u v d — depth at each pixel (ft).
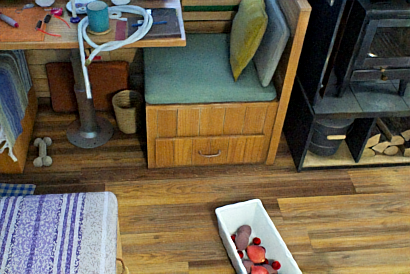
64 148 7.715
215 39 7.491
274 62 6.296
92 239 4.677
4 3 6.350
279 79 6.653
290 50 6.080
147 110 6.583
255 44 6.317
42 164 7.352
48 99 8.433
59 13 6.135
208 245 6.458
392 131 7.389
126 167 7.461
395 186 7.395
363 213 6.975
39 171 7.325
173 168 7.486
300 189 7.270
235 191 7.187
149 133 6.907
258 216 6.422
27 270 4.391
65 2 6.438
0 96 6.254
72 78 7.973
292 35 5.975
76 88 7.275
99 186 7.151
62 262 4.468
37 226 4.760
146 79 6.712
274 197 7.132
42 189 7.064
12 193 6.967
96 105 8.311
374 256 6.436
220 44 7.384
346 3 5.787
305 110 7.025
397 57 6.392
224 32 7.808
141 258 6.267
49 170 7.349
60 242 4.633
